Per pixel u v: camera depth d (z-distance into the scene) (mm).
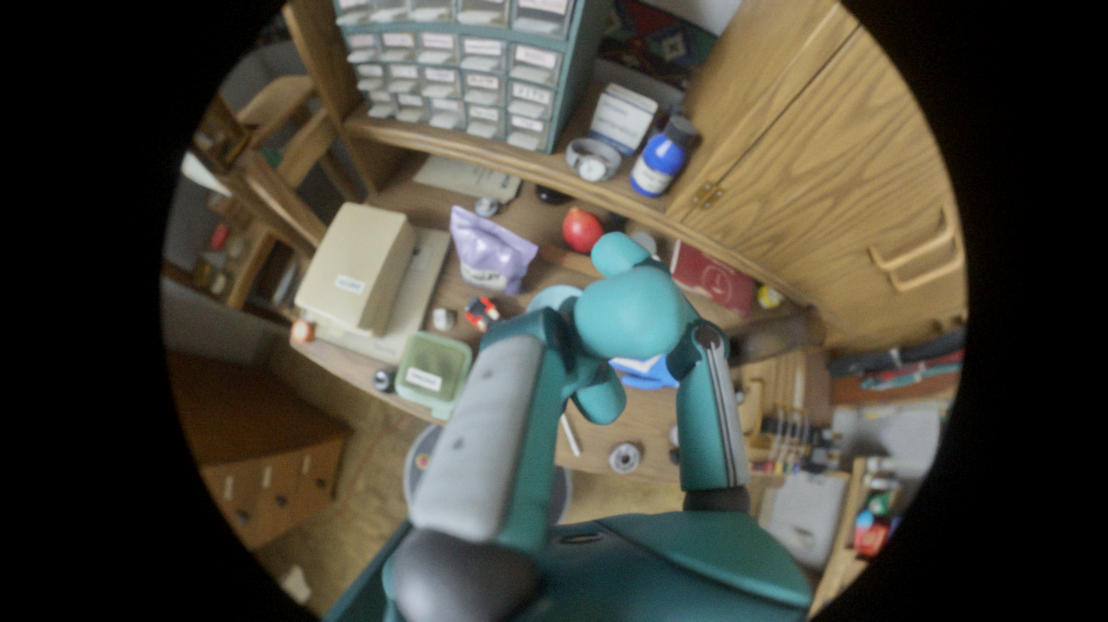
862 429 677
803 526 710
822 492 723
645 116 267
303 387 819
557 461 365
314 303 283
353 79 249
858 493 396
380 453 826
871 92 83
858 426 704
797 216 222
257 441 368
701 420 66
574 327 70
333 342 347
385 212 345
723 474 54
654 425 408
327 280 297
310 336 332
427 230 427
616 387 98
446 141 289
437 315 383
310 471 535
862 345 497
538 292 444
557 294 437
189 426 199
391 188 455
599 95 378
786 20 103
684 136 226
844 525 371
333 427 743
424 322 393
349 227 327
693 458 61
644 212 312
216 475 195
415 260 407
